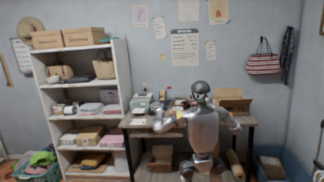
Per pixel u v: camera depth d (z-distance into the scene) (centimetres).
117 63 167.1
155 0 181.5
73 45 169.2
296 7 168.8
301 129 178.2
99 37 176.6
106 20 193.0
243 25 178.6
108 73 179.9
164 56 196.8
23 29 194.7
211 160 121.5
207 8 178.0
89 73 208.8
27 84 227.4
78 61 206.1
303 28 168.5
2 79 229.6
